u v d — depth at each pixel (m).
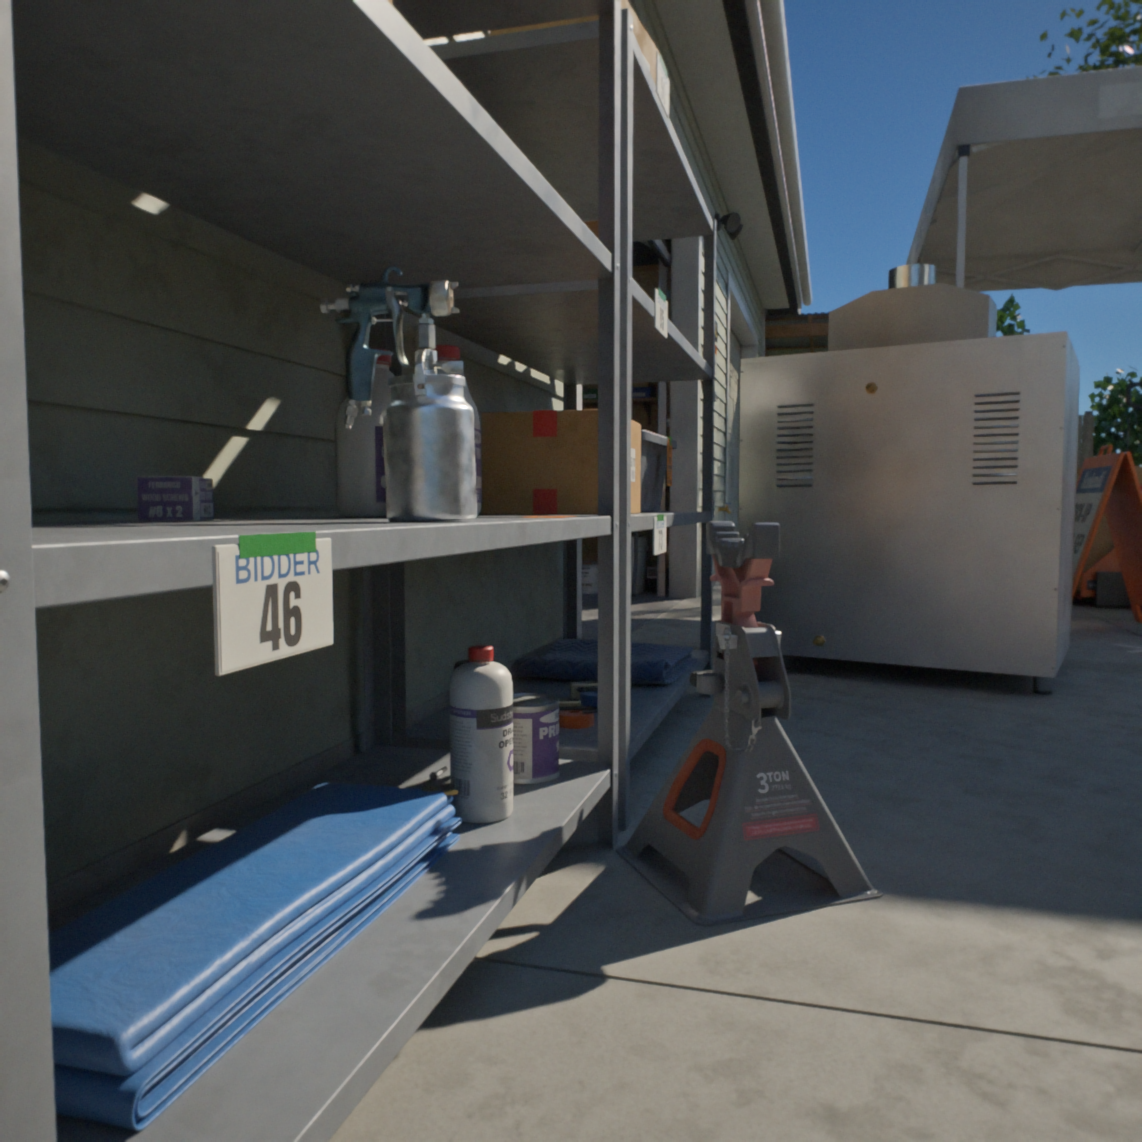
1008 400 2.756
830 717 2.531
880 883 1.419
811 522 3.084
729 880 1.311
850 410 2.997
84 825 1.080
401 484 0.958
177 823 1.222
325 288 1.555
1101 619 4.726
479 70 1.691
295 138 0.942
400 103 0.860
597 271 1.478
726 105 5.344
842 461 3.020
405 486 0.956
